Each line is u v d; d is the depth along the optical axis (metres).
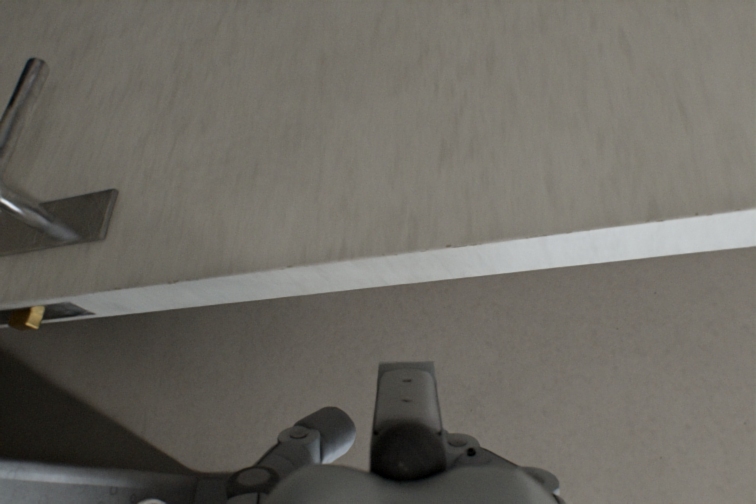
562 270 0.700
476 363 0.695
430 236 0.330
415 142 0.364
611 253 0.318
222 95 0.455
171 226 0.411
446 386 0.698
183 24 0.520
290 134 0.408
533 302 0.698
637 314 0.651
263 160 0.406
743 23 0.318
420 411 0.128
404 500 0.105
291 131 0.409
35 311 0.447
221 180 0.413
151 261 0.403
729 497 0.559
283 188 0.388
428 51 0.395
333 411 0.208
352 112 0.396
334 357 0.766
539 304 0.695
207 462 0.776
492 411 0.668
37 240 0.451
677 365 0.617
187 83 0.479
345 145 0.385
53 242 0.443
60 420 0.895
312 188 0.378
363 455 0.703
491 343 0.698
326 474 0.110
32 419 0.916
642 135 0.310
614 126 0.319
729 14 0.323
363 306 0.779
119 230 0.429
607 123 0.321
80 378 0.912
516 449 0.644
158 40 0.523
